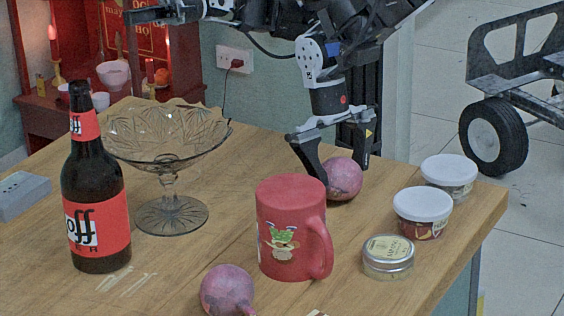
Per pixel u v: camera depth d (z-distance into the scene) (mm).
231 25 1908
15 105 3297
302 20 1938
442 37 4378
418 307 1355
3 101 3246
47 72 3393
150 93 3152
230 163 1709
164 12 1796
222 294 1300
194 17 1831
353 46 1426
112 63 3315
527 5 4676
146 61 3099
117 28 3393
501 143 3214
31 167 1716
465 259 1492
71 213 1391
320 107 1523
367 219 1545
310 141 1514
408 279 1409
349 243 1494
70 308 1373
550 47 3473
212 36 3222
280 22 1909
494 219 1580
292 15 1913
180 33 3147
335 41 1481
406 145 3117
